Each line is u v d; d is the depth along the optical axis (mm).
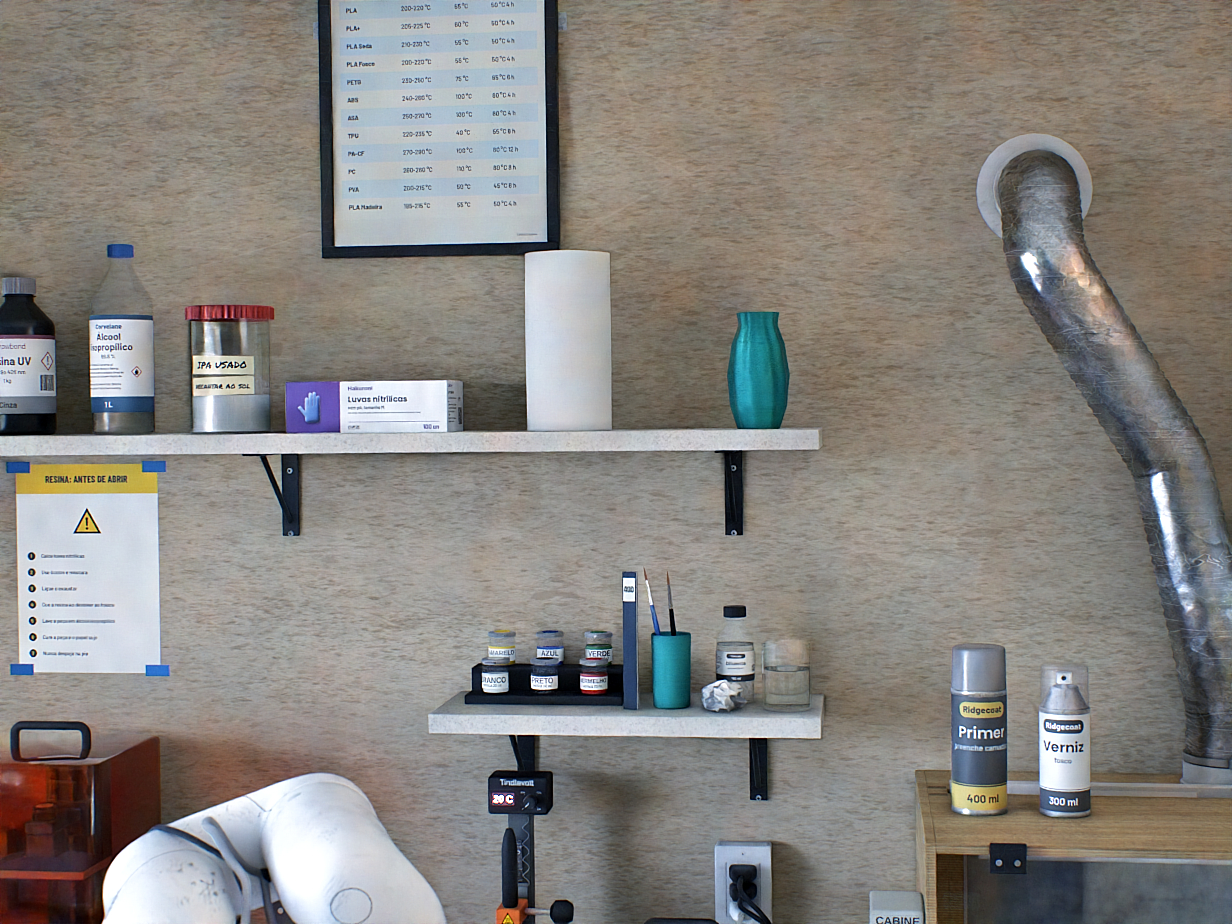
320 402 2424
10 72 2635
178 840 1300
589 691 2433
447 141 2546
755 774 2482
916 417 2480
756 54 2495
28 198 2637
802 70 2487
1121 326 2295
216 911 1227
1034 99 2448
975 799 2204
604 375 2385
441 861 2583
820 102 2485
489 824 2573
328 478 2590
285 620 2604
